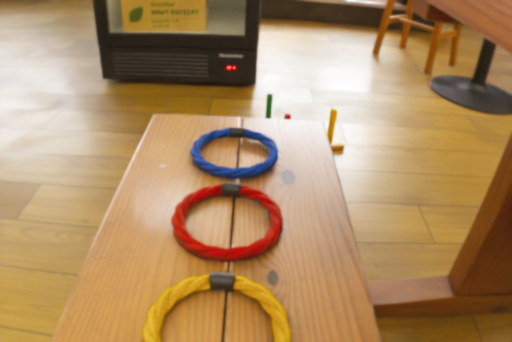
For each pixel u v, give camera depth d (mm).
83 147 1434
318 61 2356
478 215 779
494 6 236
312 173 564
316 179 552
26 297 864
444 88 2080
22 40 2597
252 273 406
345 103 1865
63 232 1059
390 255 1053
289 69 2210
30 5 3655
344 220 482
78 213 1130
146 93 1857
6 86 1899
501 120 1832
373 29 3146
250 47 1807
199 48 1824
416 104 1912
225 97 1851
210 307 368
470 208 1237
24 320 810
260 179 546
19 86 1900
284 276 405
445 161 1475
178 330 344
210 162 574
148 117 1653
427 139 1615
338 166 1409
